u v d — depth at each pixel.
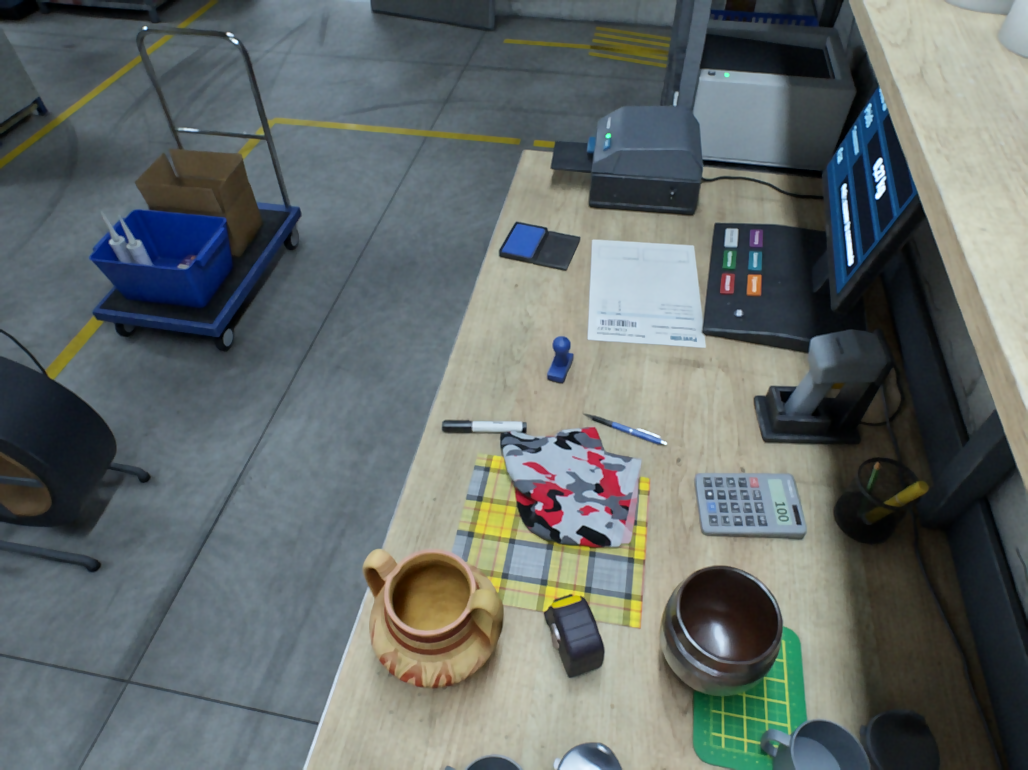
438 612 0.860
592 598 0.904
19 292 2.711
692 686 0.745
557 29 4.413
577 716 0.808
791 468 1.042
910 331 1.171
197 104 3.769
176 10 4.701
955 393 1.024
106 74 4.034
